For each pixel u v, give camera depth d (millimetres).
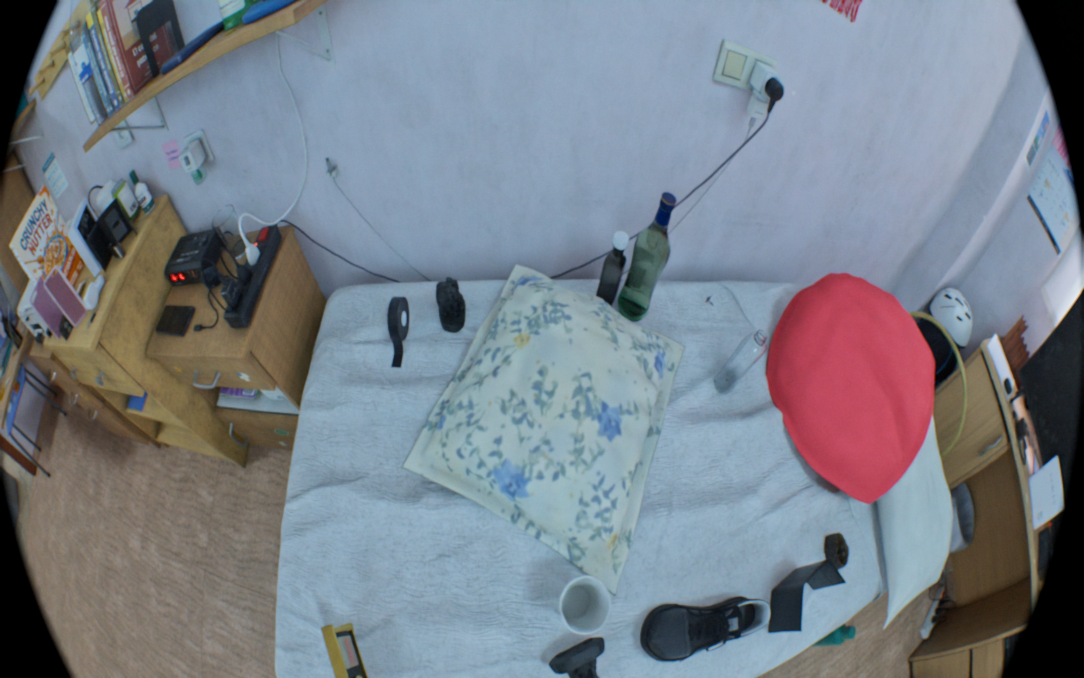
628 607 541
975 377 589
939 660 413
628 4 510
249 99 531
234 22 328
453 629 492
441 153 723
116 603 501
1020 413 392
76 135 319
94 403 579
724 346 815
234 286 560
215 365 601
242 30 293
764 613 462
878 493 522
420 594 532
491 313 783
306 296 850
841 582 445
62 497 554
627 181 805
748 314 885
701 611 498
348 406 691
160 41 302
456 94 629
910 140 606
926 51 392
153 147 503
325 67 536
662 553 590
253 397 816
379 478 627
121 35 196
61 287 290
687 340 814
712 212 875
